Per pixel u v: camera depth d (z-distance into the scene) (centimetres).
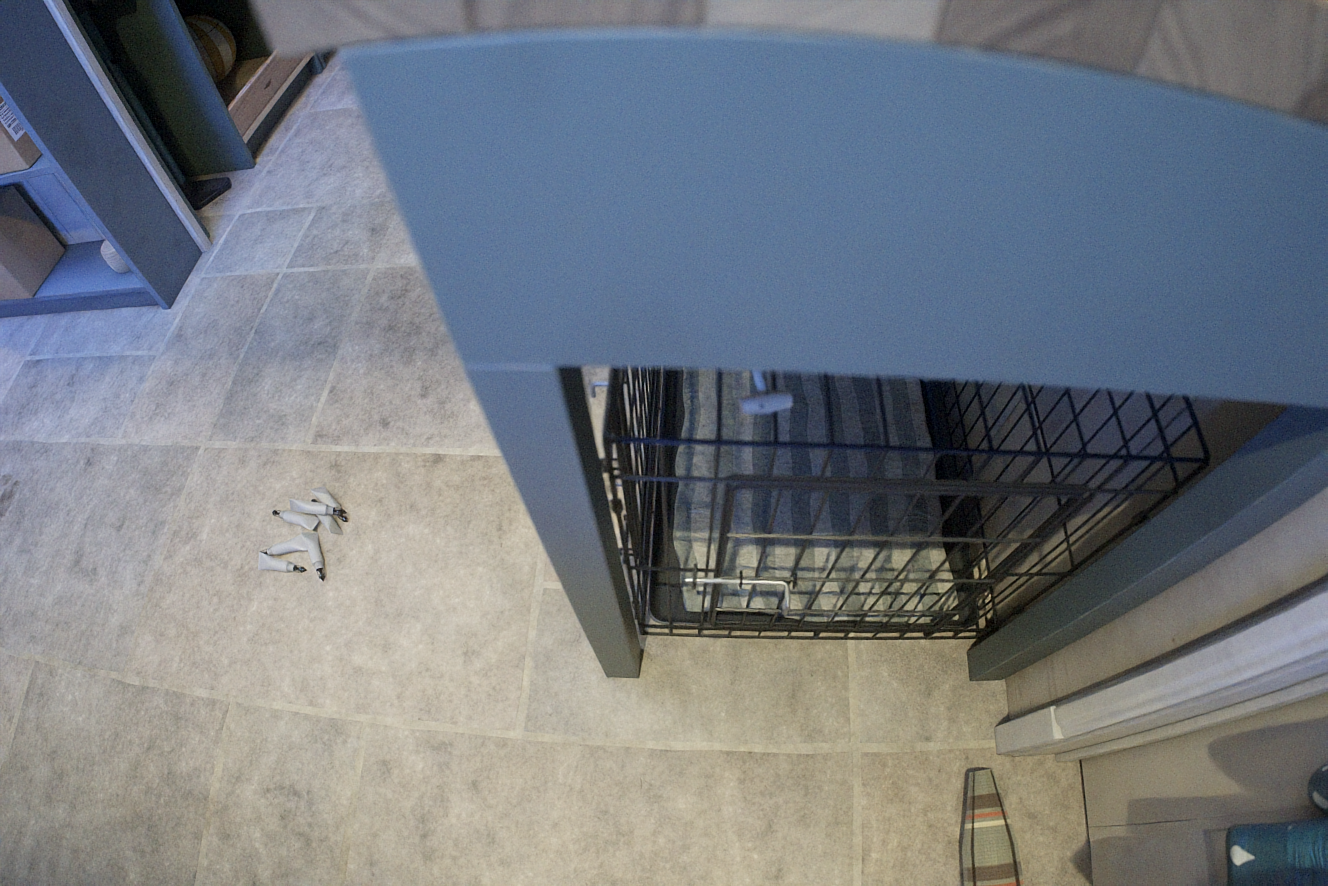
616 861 79.6
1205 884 54.3
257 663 92.1
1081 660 70.6
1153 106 17.2
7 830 75.9
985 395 102.8
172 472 108.9
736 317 27.6
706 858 79.7
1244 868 41.8
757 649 93.7
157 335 126.0
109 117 103.1
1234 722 55.0
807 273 25.1
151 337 125.8
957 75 17.4
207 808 80.9
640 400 86.6
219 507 105.3
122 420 115.0
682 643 94.3
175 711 87.7
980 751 85.4
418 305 127.0
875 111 18.8
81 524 103.5
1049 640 70.9
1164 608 56.5
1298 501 39.5
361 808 82.2
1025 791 82.2
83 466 109.8
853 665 92.3
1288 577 41.2
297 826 80.5
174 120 139.1
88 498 106.3
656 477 52.9
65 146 94.0
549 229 23.7
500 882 78.0
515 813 82.6
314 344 122.9
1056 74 16.9
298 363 120.6
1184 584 53.9
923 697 89.6
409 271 131.9
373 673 91.9
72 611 95.1
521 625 95.7
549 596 97.9
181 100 134.4
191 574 99.1
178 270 130.9
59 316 131.1
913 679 90.9
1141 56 15.9
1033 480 85.9
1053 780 82.7
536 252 24.8
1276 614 40.2
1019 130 18.8
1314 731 44.6
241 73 167.3
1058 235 22.3
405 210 22.9
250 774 83.8
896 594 94.8
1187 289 23.7
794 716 88.9
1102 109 17.6
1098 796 77.0
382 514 104.7
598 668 92.6
